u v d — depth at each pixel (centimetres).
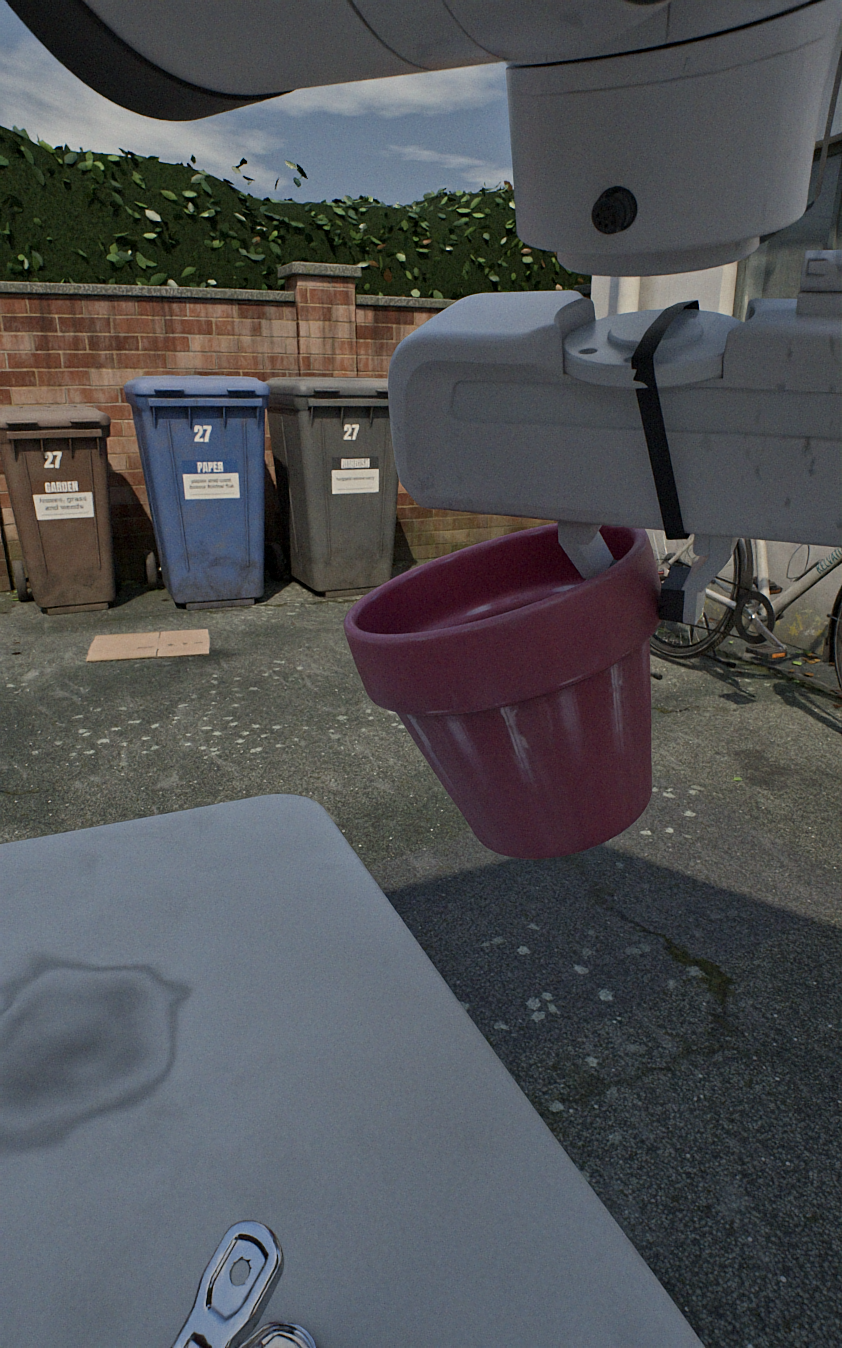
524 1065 137.1
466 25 16.0
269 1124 36.6
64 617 390.2
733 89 21.0
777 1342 97.5
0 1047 40.6
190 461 376.6
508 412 31.3
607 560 35.6
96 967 46.3
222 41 18.3
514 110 23.9
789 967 160.6
